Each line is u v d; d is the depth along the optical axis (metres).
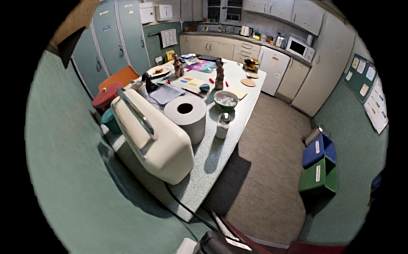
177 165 0.163
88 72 0.559
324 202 0.487
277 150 1.113
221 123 0.270
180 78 0.551
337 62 0.493
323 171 0.561
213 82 0.510
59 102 0.062
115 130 0.308
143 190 0.216
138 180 0.244
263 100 1.656
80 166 0.066
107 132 0.331
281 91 1.556
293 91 1.402
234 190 0.879
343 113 0.584
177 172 0.180
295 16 0.535
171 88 0.455
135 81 0.500
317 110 1.256
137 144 0.139
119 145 0.302
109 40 0.559
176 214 0.204
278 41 1.032
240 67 0.686
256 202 0.801
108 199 0.075
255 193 0.852
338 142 0.619
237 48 1.442
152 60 1.604
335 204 0.327
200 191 0.240
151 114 0.171
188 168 0.217
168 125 0.160
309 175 0.754
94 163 0.107
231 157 1.070
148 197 0.197
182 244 0.053
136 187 0.195
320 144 0.753
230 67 0.670
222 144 0.317
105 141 0.275
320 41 0.531
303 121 1.425
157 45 1.478
